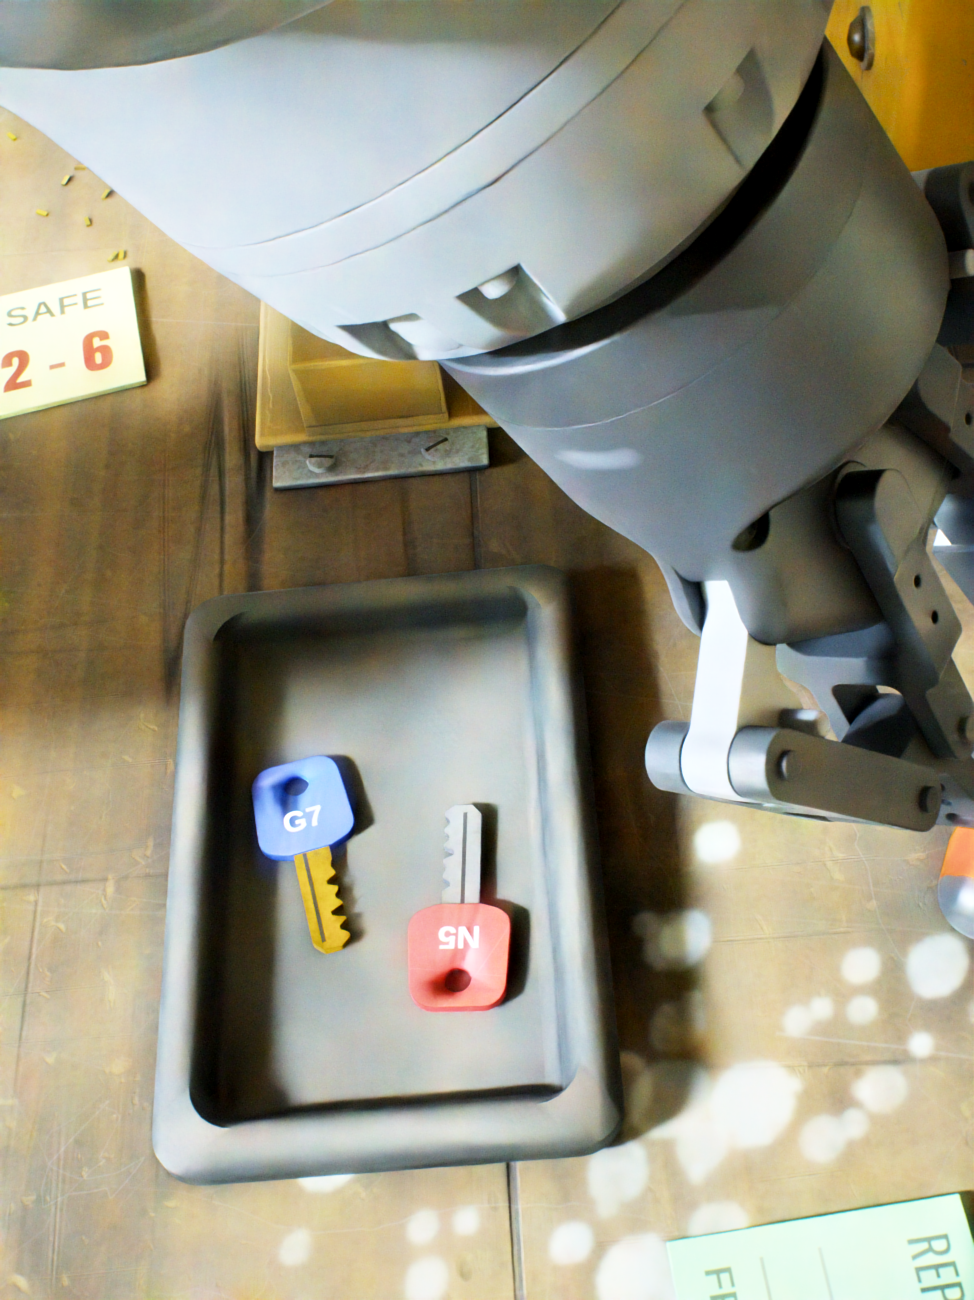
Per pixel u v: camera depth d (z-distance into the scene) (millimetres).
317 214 201
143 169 203
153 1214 359
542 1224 350
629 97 195
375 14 178
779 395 245
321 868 394
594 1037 356
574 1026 359
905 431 303
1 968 396
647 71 194
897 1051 362
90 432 488
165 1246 355
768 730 275
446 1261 348
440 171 195
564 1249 346
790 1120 356
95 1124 372
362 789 408
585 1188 353
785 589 276
